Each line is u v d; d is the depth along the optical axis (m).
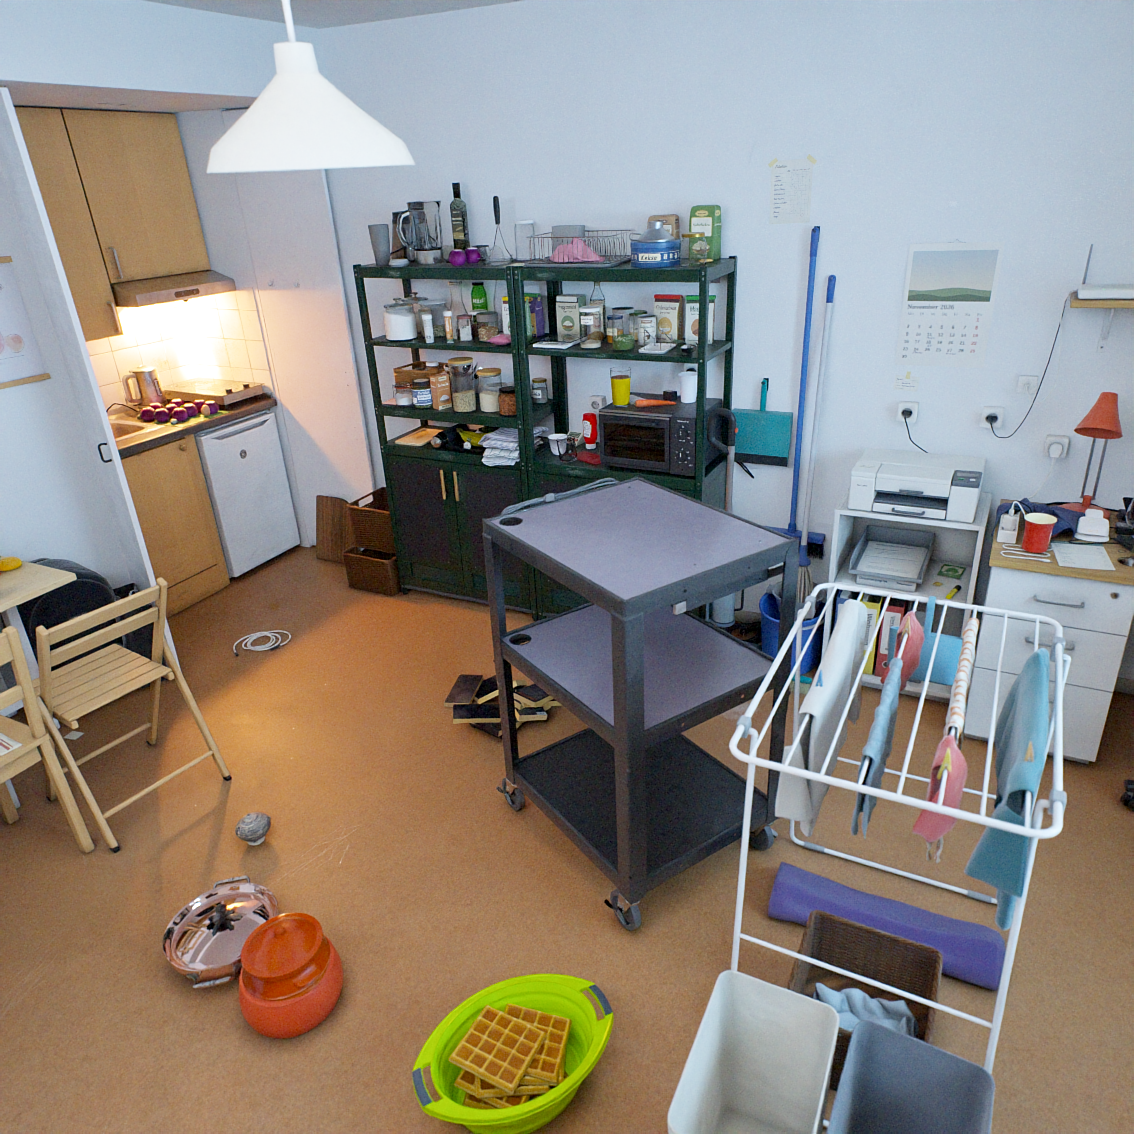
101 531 3.886
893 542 3.496
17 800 3.050
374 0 3.203
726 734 3.226
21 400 3.498
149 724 3.258
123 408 4.540
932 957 2.105
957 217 2.979
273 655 3.929
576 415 3.963
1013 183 2.872
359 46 3.725
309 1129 1.984
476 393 4.132
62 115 3.754
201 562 4.439
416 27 3.578
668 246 3.167
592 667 2.429
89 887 2.695
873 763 1.624
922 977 2.140
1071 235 2.859
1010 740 1.885
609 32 3.247
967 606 2.135
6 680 3.623
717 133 3.214
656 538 2.270
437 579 4.291
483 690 3.537
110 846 2.818
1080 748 2.918
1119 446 3.037
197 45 3.275
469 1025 2.075
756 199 3.243
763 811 2.551
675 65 3.189
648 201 3.426
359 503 4.724
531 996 2.130
